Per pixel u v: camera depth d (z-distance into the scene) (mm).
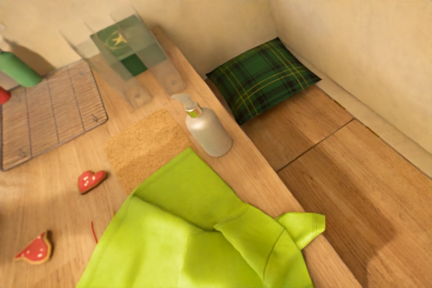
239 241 517
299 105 1115
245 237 522
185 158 685
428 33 656
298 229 533
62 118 826
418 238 770
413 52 722
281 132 1055
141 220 610
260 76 1095
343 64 1028
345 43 944
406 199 831
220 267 508
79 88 926
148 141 743
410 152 912
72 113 830
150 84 880
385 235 787
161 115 790
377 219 814
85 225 638
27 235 652
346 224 821
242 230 531
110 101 865
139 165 702
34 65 980
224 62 1323
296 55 1292
